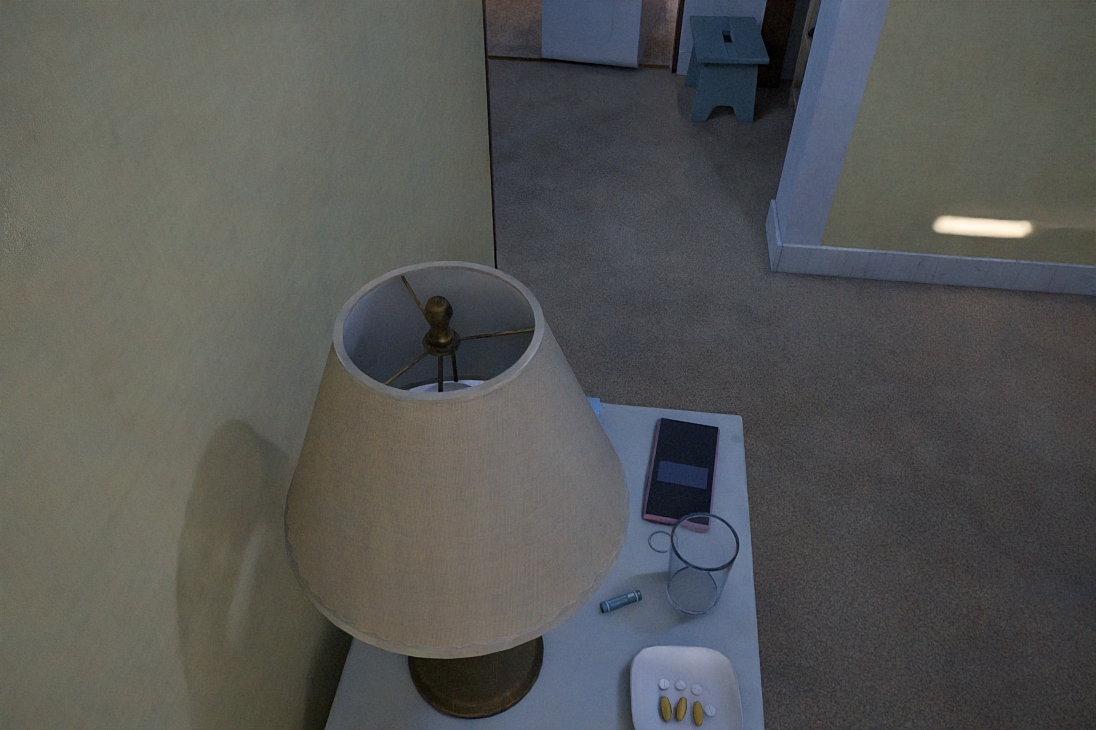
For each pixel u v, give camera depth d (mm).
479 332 644
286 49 645
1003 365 2023
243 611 654
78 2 403
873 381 1982
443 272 565
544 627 550
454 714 756
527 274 2277
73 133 408
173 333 515
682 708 753
